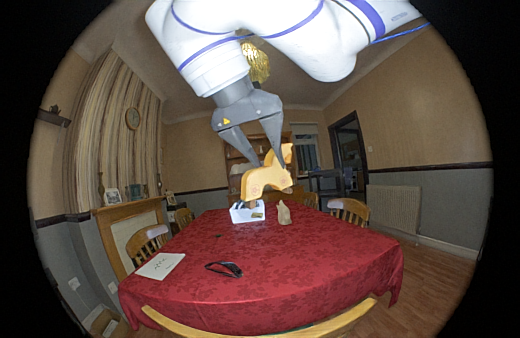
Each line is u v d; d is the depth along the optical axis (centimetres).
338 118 256.3
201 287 35.1
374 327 38.9
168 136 268.0
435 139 70.1
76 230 38.1
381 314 46.4
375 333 33.3
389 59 89.4
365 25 6.6
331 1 5.8
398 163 137.7
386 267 36.7
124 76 77.8
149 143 153.1
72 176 38.1
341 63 13.4
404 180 130.0
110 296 42.1
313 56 12.6
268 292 32.5
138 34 48.1
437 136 66.0
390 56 84.5
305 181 302.7
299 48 11.5
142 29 45.0
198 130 276.0
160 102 173.6
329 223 77.8
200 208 278.6
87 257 39.3
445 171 61.8
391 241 38.9
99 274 42.8
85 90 35.4
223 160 283.1
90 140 54.5
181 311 27.5
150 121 151.8
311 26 7.8
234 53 13.9
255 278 39.8
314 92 238.9
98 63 34.7
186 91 185.9
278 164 32.3
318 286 31.8
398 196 133.3
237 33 94.9
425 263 61.3
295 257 49.5
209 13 6.0
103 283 42.3
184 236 83.1
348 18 6.7
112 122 79.6
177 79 150.1
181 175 273.3
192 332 11.7
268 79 194.9
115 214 81.0
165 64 112.4
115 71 60.7
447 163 57.5
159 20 6.5
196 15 6.0
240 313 29.5
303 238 65.2
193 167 276.2
